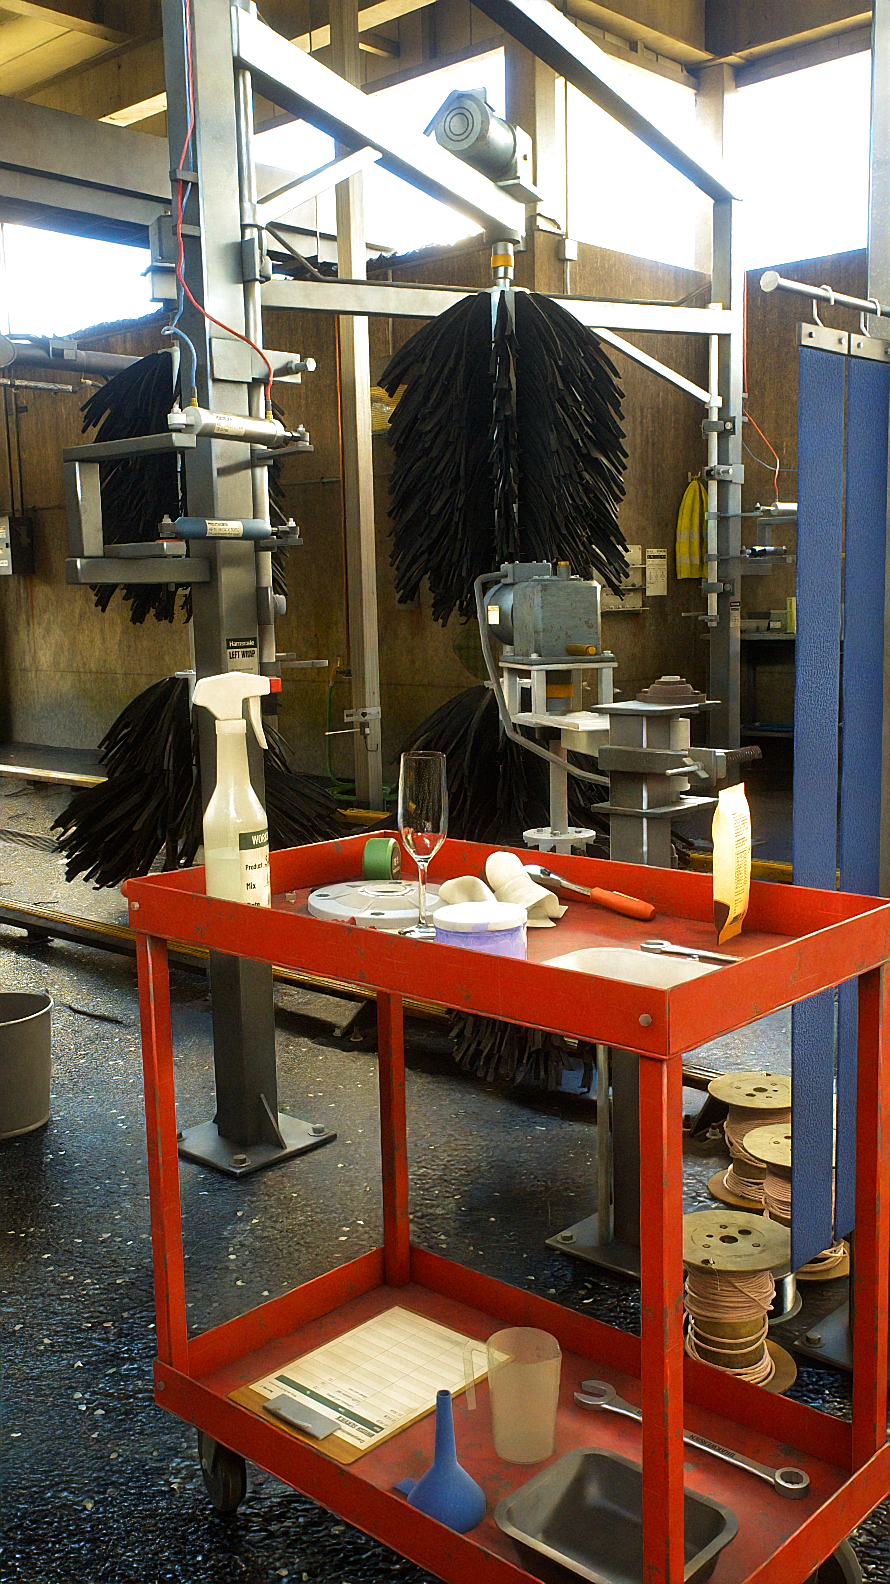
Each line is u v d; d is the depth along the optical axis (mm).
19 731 11868
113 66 9690
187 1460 2023
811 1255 2058
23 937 5082
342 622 9094
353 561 7427
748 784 8549
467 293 5664
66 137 7198
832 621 1958
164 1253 1837
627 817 2503
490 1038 3043
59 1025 4078
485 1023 3051
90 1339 2356
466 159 4025
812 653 1925
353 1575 1780
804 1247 2040
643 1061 1277
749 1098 2789
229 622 2966
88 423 5239
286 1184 2947
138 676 10648
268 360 2972
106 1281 2552
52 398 10963
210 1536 1860
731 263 6177
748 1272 2099
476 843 1985
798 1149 2005
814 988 1441
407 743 4523
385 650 8863
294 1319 2052
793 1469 1685
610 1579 1523
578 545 4142
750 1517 1624
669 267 8640
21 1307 2468
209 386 2888
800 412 1852
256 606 3015
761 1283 2163
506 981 1372
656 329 6044
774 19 8697
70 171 7228
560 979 1326
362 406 7309
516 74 7736
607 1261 2554
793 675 8992
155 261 5100
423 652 8646
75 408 10776
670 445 8795
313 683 9348
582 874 1864
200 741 3047
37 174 7178
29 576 11482
